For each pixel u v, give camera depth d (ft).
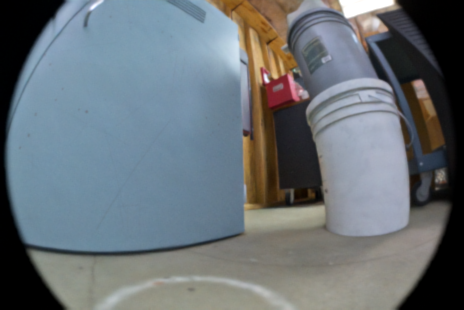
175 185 0.981
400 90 1.257
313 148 3.955
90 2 0.552
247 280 0.554
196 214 1.049
